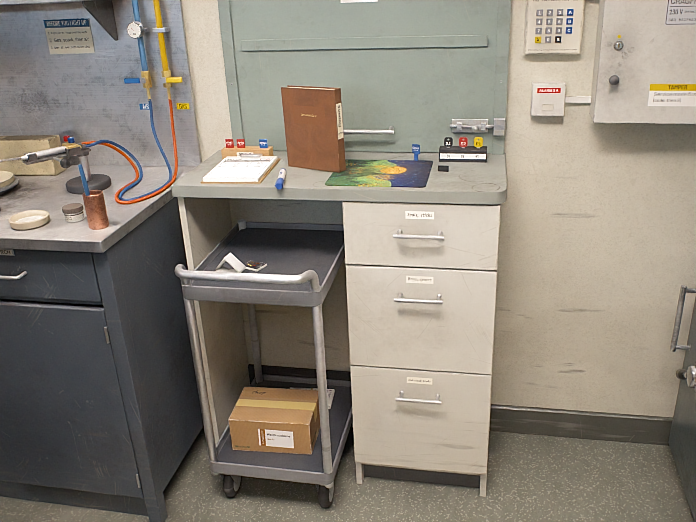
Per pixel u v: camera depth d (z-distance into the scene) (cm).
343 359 233.8
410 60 187.8
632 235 197.2
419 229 171.8
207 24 196.4
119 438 187.9
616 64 169.9
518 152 194.0
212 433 194.7
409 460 201.9
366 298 182.7
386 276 178.9
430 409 193.1
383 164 187.8
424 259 174.9
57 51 206.6
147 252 184.2
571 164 192.4
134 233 176.9
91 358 178.2
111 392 181.7
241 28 193.2
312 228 211.6
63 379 183.2
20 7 203.4
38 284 171.8
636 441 222.7
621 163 189.6
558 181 195.1
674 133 183.7
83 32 202.6
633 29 165.9
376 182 173.5
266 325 234.2
